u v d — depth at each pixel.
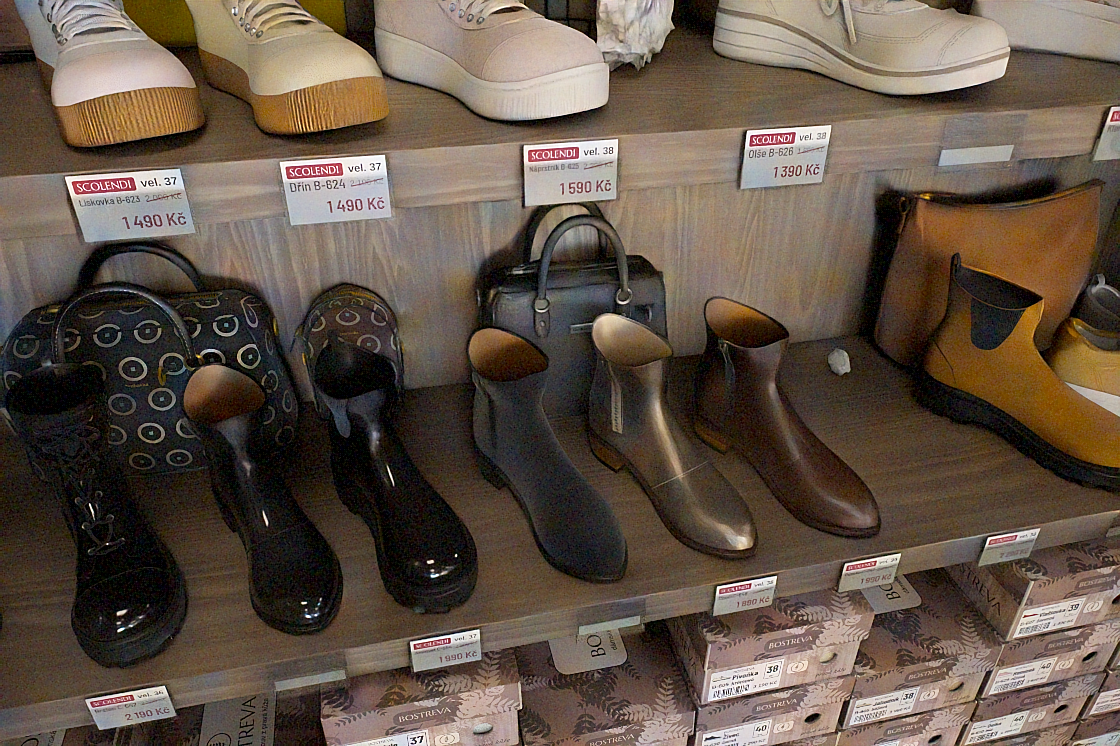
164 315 0.898
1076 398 0.982
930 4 0.881
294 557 0.803
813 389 1.138
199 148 0.542
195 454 0.952
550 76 0.555
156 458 0.942
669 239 1.107
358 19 0.882
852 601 0.936
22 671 0.744
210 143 0.551
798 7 0.712
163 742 1.025
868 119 0.607
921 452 1.020
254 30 0.577
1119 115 0.648
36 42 0.622
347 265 1.023
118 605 0.730
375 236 1.012
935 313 1.117
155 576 0.764
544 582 0.838
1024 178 1.187
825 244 1.168
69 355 0.868
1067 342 1.032
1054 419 0.977
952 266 1.032
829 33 0.700
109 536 0.774
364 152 0.536
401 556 0.790
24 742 0.904
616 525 0.857
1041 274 1.140
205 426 0.801
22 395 0.799
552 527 0.852
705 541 0.864
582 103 0.569
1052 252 1.135
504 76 0.571
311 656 0.762
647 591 0.828
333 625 0.790
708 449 1.024
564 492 0.871
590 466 0.995
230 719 1.054
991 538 0.897
